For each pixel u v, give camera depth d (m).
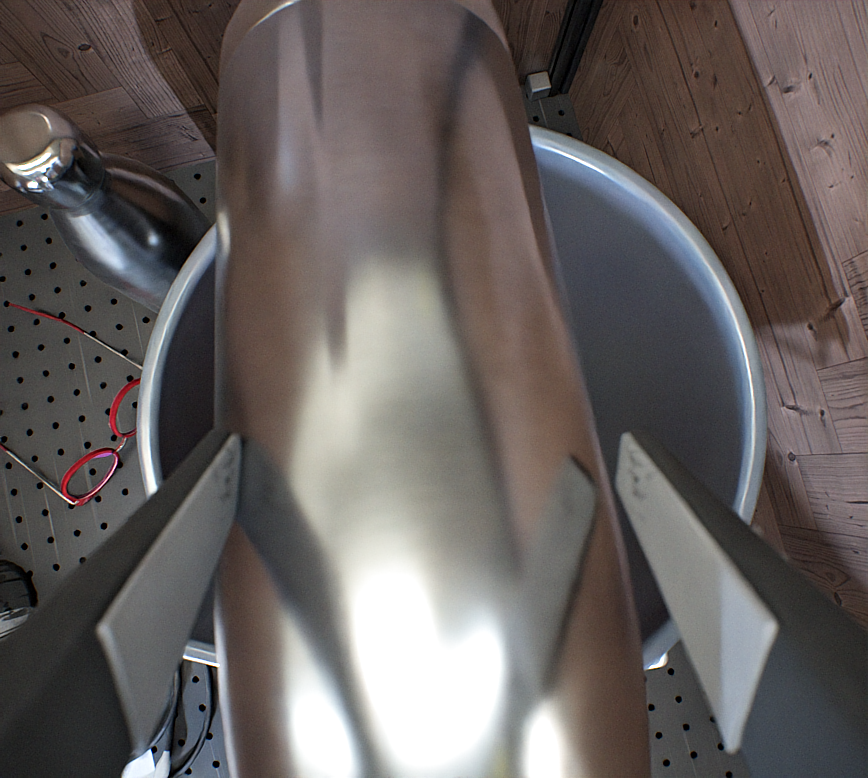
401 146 0.106
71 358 0.594
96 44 0.434
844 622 0.055
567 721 0.079
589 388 0.503
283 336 0.098
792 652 0.054
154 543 0.069
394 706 0.076
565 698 0.080
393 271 0.097
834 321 0.336
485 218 0.106
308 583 0.083
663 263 0.350
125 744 0.060
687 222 0.328
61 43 0.425
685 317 0.356
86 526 0.577
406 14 0.119
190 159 0.606
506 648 0.079
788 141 0.334
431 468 0.085
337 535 0.084
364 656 0.078
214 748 0.556
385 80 0.112
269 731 0.082
